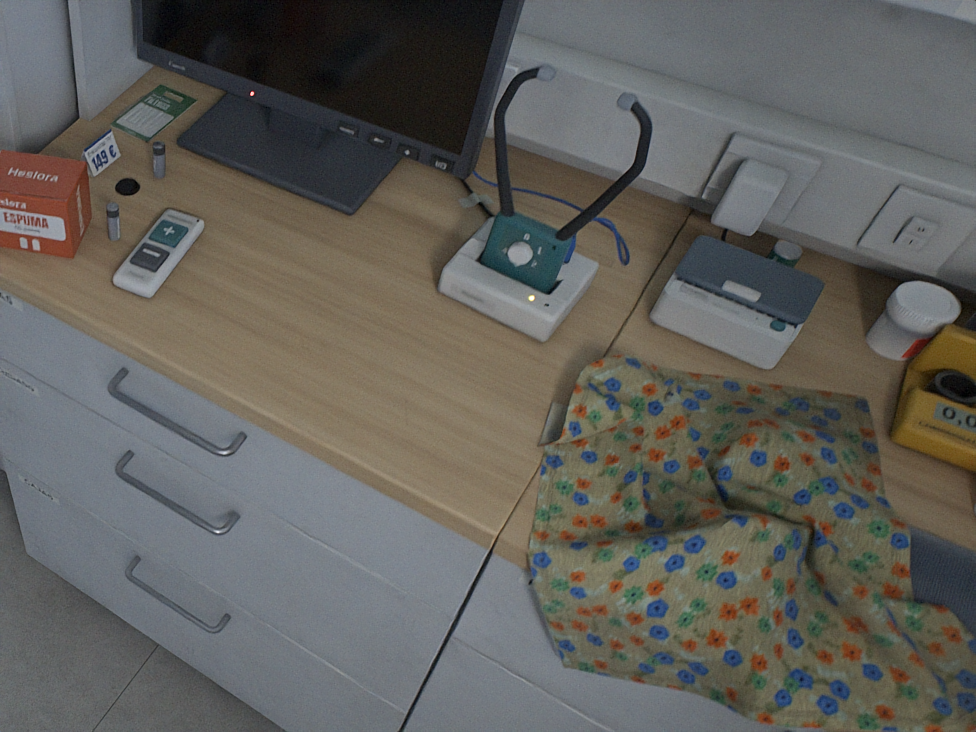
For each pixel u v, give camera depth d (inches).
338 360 40.07
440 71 39.66
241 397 39.32
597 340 39.59
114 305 43.02
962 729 29.14
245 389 39.55
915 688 29.83
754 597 30.91
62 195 42.74
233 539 48.96
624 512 34.27
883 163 36.38
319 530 43.12
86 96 50.11
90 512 58.67
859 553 32.83
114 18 48.84
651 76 40.67
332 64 42.72
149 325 42.12
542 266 38.82
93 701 68.34
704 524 31.60
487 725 45.17
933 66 34.76
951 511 33.73
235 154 47.79
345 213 45.04
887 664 30.39
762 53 37.90
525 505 35.26
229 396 39.55
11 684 69.60
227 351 40.86
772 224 41.97
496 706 43.53
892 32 34.86
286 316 41.78
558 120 43.14
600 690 37.77
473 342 40.06
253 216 45.78
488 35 37.37
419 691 48.70
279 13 42.71
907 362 37.67
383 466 36.77
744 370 38.08
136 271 43.14
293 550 45.81
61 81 50.92
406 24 39.23
